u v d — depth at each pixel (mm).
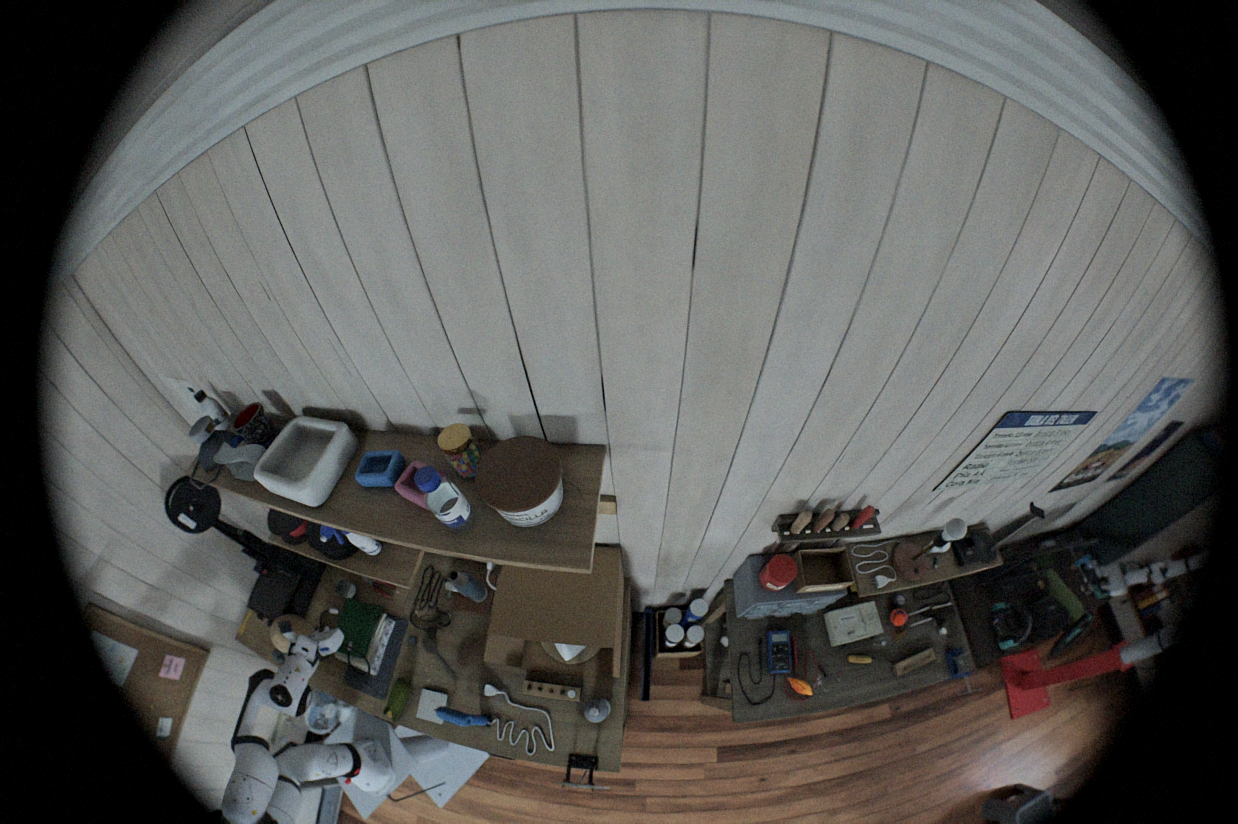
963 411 500
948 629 878
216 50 122
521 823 888
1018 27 113
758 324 413
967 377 444
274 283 375
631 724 1278
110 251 269
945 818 655
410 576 720
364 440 593
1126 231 213
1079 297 306
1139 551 921
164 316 404
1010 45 131
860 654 889
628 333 433
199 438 468
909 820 714
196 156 214
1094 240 243
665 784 1056
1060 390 443
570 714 805
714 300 394
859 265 344
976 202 265
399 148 272
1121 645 553
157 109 132
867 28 175
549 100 252
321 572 1027
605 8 190
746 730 1224
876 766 970
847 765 1010
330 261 359
